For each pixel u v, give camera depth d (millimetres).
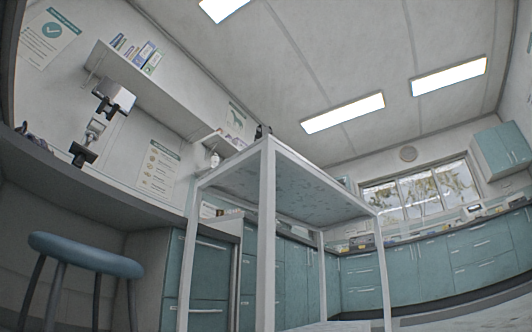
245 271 1129
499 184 2060
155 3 1549
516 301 796
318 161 3875
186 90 1949
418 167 3058
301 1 1616
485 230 1651
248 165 821
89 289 796
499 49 1540
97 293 476
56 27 868
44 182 559
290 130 3176
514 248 1336
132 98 1088
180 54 1986
